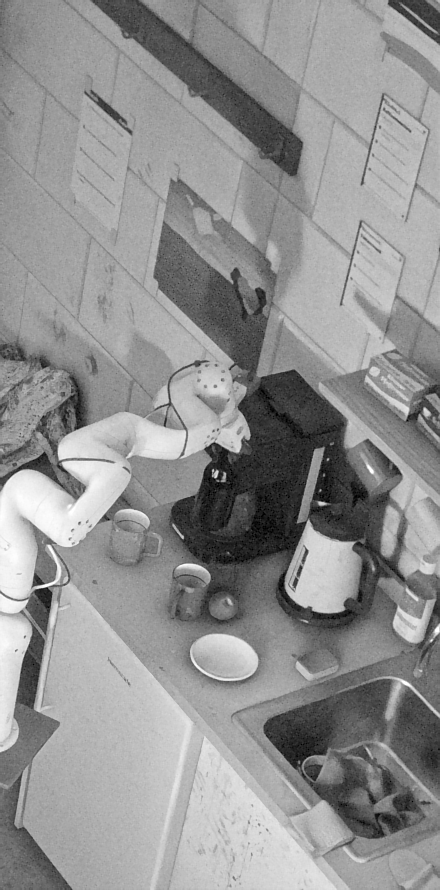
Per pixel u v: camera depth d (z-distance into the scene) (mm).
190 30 5364
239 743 4843
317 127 5063
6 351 6432
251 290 5420
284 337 5363
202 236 5531
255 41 5168
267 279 5356
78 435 4494
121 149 5726
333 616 5129
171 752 5088
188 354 5713
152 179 5649
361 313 5094
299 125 5114
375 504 5236
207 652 5021
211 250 5514
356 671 5035
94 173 5856
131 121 5657
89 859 5540
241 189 5355
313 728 5010
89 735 5382
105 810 5411
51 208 6076
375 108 4885
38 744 4847
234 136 5326
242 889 4965
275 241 5297
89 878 5566
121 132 5707
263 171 5268
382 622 5167
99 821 5449
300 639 5097
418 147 4795
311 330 5269
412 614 5068
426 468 4717
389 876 4617
